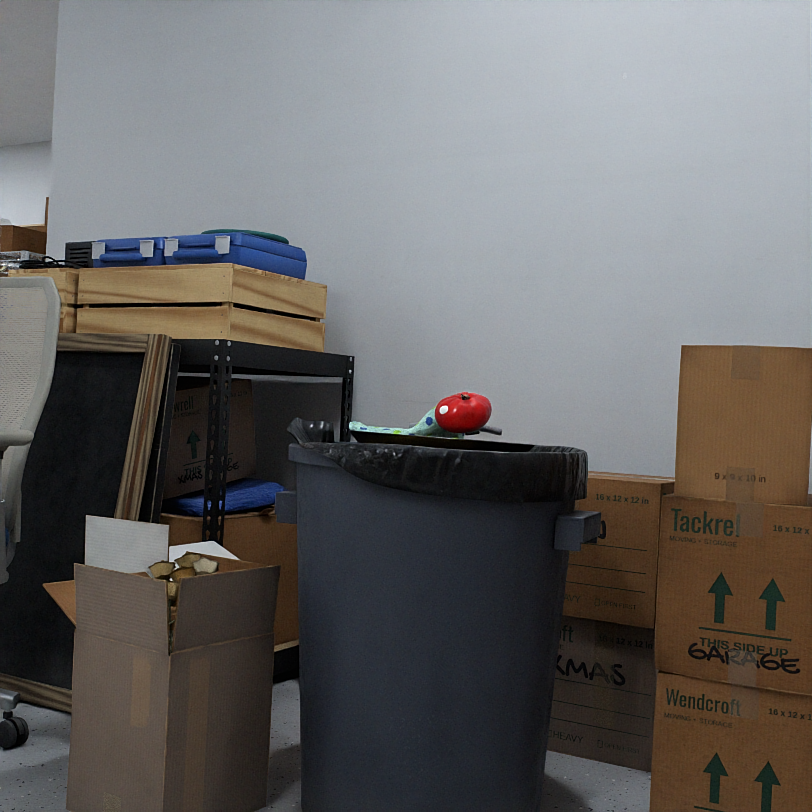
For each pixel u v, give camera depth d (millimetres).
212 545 2478
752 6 2650
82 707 1937
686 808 1885
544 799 2126
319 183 3296
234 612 1919
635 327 2775
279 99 3384
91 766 1915
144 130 3673
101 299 2905
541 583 1851
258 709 1986
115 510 2598
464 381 3021
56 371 2833
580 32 2878
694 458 1887
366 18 3227
